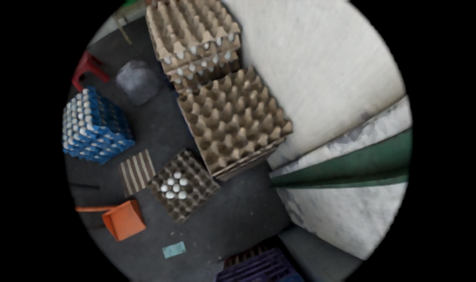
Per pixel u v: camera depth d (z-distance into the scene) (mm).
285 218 896
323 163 353
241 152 494
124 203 858
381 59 176
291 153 602
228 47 566
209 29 547
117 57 1302
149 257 823
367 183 210
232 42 574
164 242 854
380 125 190
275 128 486
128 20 1441
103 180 962
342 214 361
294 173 548
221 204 923
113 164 996
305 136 457
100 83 1213
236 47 569
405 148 156
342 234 392
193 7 545
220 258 833
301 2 255
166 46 493
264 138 477
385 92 192
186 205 827
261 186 954
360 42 194
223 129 508
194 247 848
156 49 491
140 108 1126
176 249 842
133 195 936
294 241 721
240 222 892
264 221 892
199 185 865
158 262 816
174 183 853
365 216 279
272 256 765
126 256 817
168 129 1072
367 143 223
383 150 193
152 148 1031
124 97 1160
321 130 375
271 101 530
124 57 1297
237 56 620
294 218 813
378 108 214
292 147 571
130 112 1117
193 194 860
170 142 1043
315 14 242
